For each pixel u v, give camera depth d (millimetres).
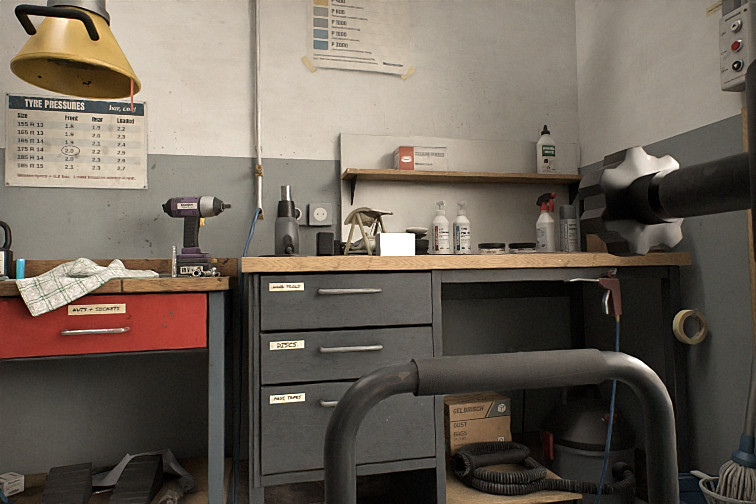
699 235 1654
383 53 2069
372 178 1963
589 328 2202
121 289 1311
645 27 1880
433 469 1468
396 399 1422
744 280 1506
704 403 1644
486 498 1525
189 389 1846
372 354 1413
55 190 1782
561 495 1544
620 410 2021
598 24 2135
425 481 1541
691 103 1683
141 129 1848
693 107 1675
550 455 1754
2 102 1760
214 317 1378
